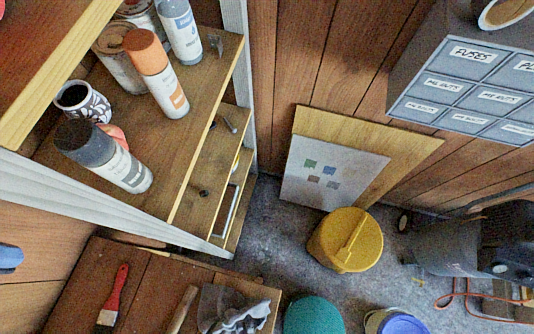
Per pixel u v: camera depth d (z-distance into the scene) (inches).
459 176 48.00
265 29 29.35
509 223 38.03
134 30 17.15
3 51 8.17
